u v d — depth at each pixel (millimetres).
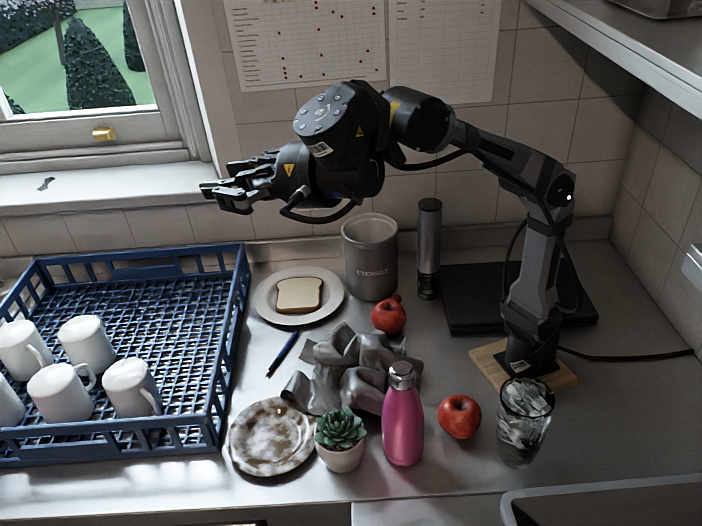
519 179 688
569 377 962
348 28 1034
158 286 1295
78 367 972
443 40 1050
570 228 1305
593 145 1191
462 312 1101
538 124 1159
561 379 960
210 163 1324
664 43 570
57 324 1189
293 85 1097
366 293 1180
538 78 1100
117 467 895
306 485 845
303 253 1333
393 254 1146
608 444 866
